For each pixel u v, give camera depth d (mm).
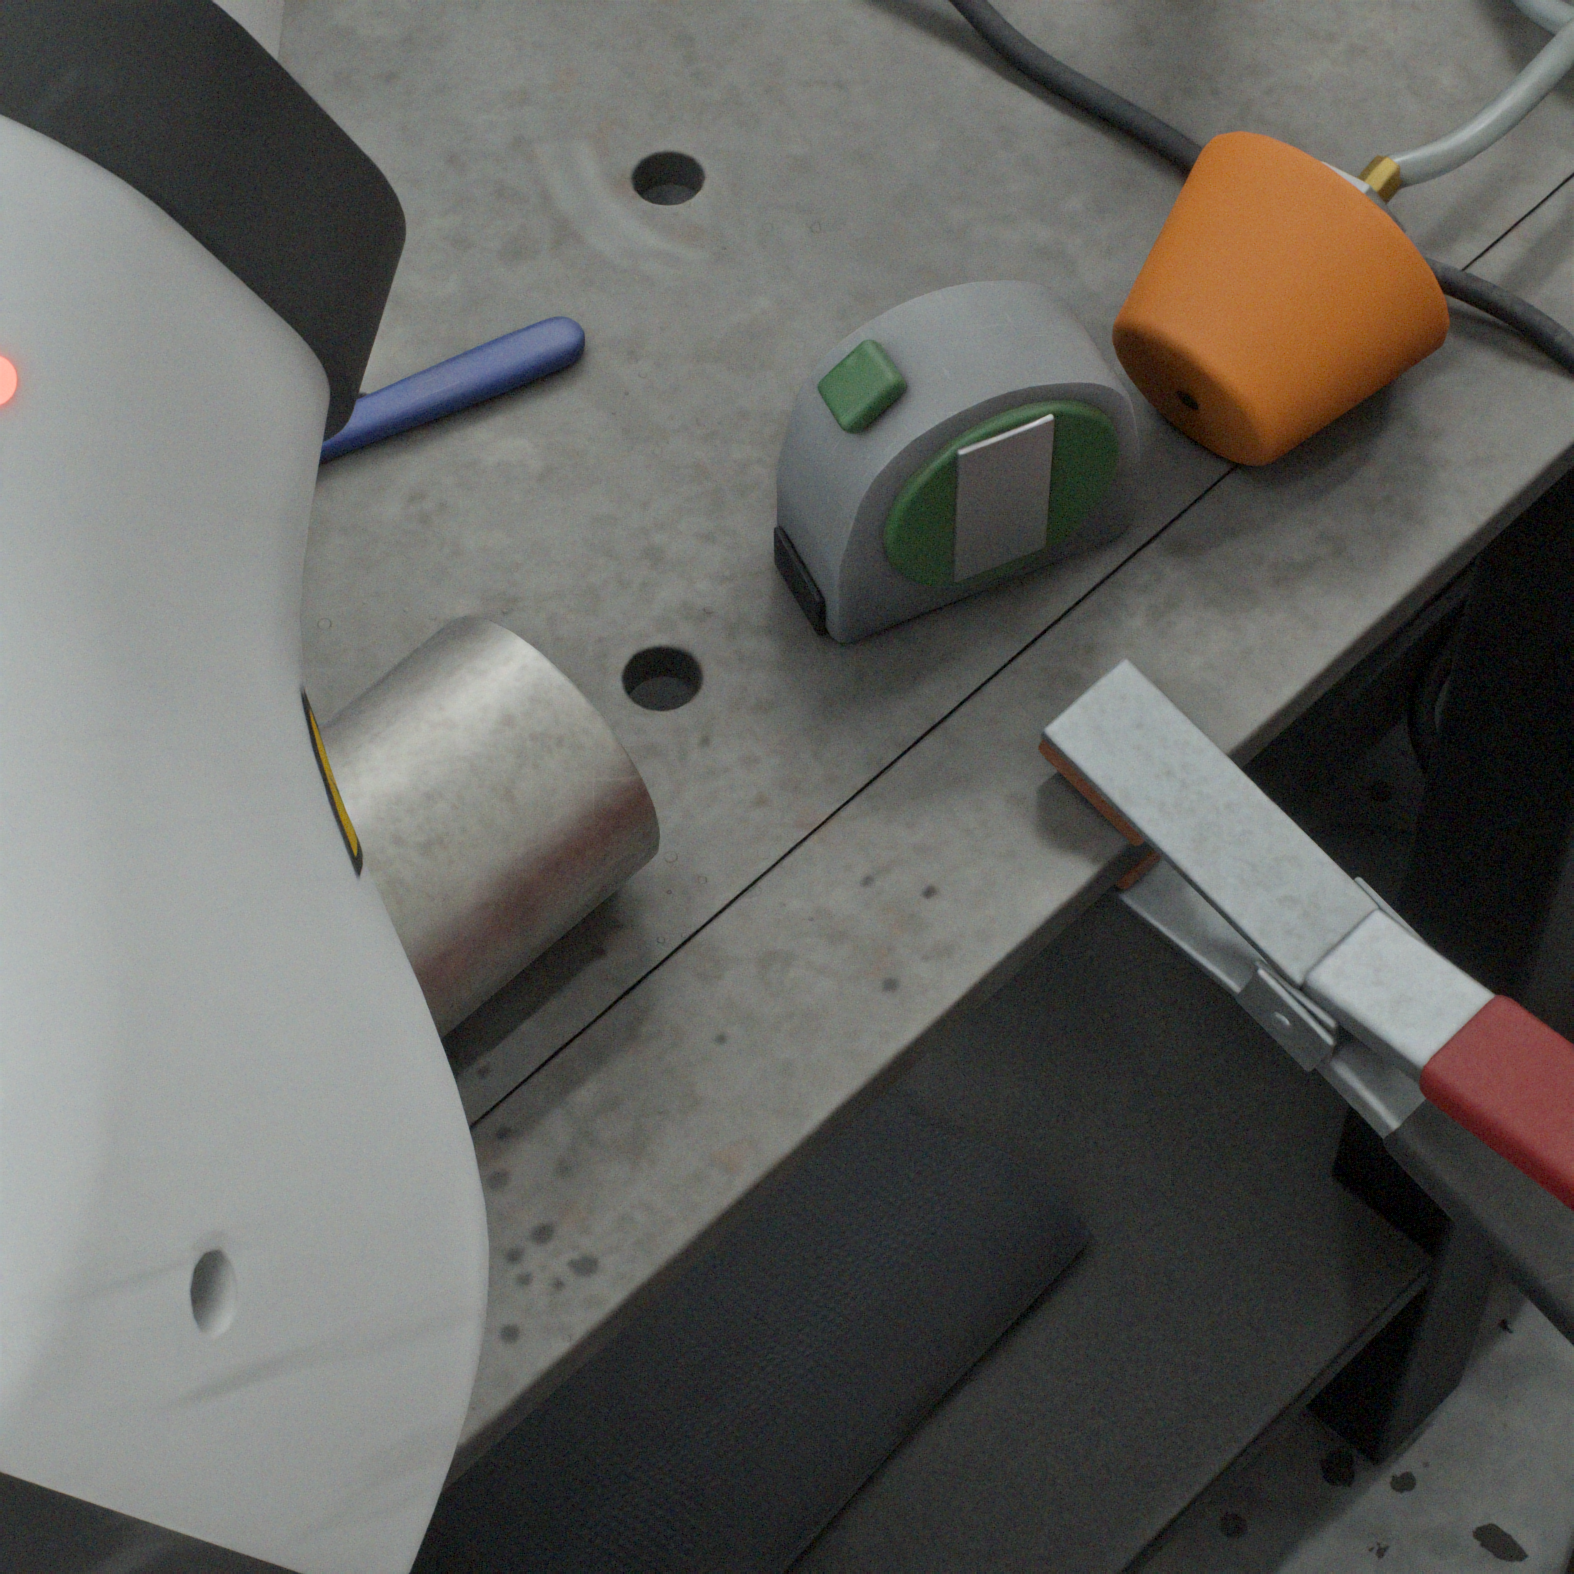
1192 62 949
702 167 933
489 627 794
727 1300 1499
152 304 341
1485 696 1229
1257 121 939
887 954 821
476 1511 1455
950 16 957
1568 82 945
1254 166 852
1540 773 1234
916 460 814
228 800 352
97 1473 317
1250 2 959
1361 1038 814
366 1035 360
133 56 334
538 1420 1474
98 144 331
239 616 360
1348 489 882
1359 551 873
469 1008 788
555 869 783
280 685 366
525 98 944
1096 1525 1455
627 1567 1427
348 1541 354
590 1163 796
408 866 766
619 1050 810
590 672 858
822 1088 805
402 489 884
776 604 867
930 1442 1473
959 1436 1474
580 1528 1447
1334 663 859
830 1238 1510
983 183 929
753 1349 1484
